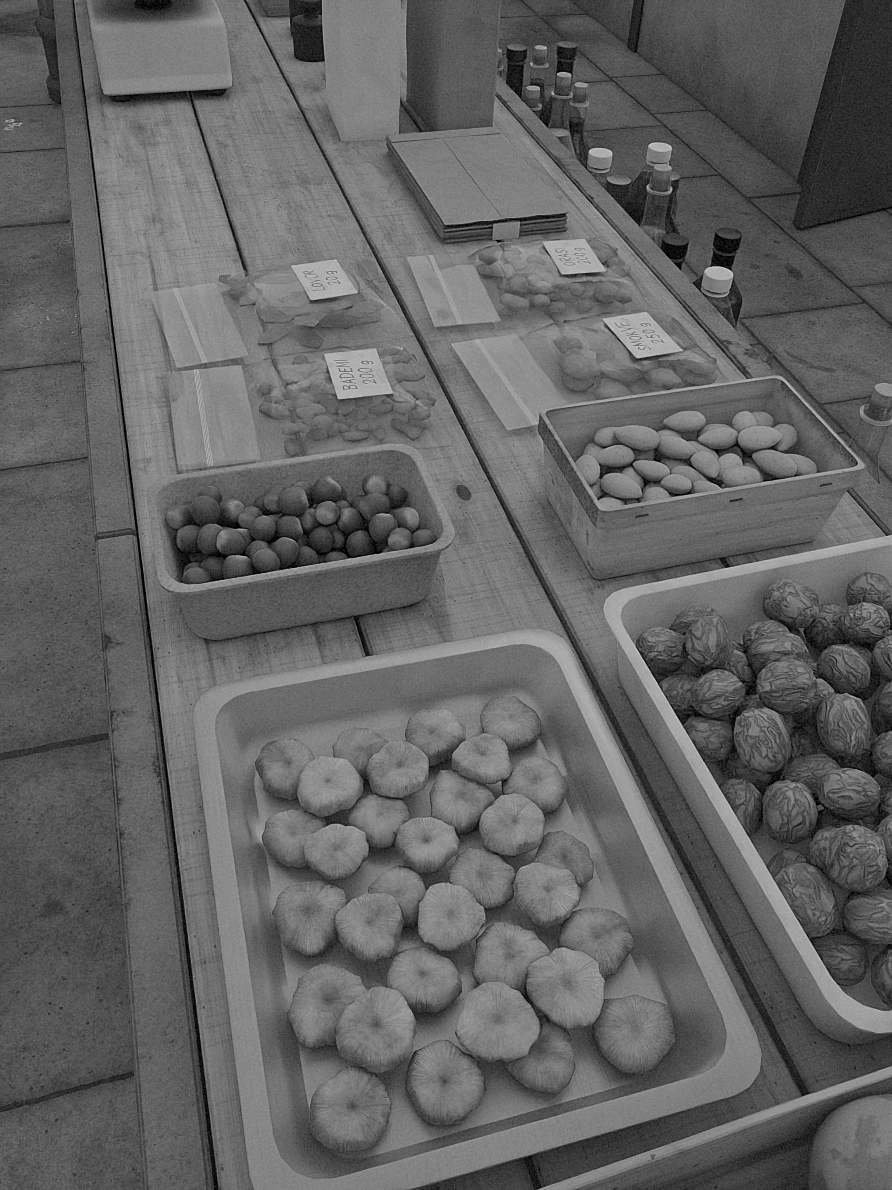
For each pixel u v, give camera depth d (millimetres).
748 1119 419
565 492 754
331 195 1195
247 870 553
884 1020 460
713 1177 460
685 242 1228
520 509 800
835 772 558
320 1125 461
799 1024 519
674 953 516
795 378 2677
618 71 4336
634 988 527
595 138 3799
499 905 547
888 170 3310
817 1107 431
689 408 802
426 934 521
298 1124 473
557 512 789
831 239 3265
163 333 967
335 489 710
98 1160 1309
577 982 498
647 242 1135
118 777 610
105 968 1489
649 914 538
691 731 594
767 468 754
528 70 4307
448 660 636
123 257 1071
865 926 503
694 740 591
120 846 579
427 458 843
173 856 577
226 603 658
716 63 3936
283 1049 495
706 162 3674
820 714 587
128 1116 1348
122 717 642
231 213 1153
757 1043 471
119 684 661
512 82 1656
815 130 3424
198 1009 515
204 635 679
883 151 3244
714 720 598
